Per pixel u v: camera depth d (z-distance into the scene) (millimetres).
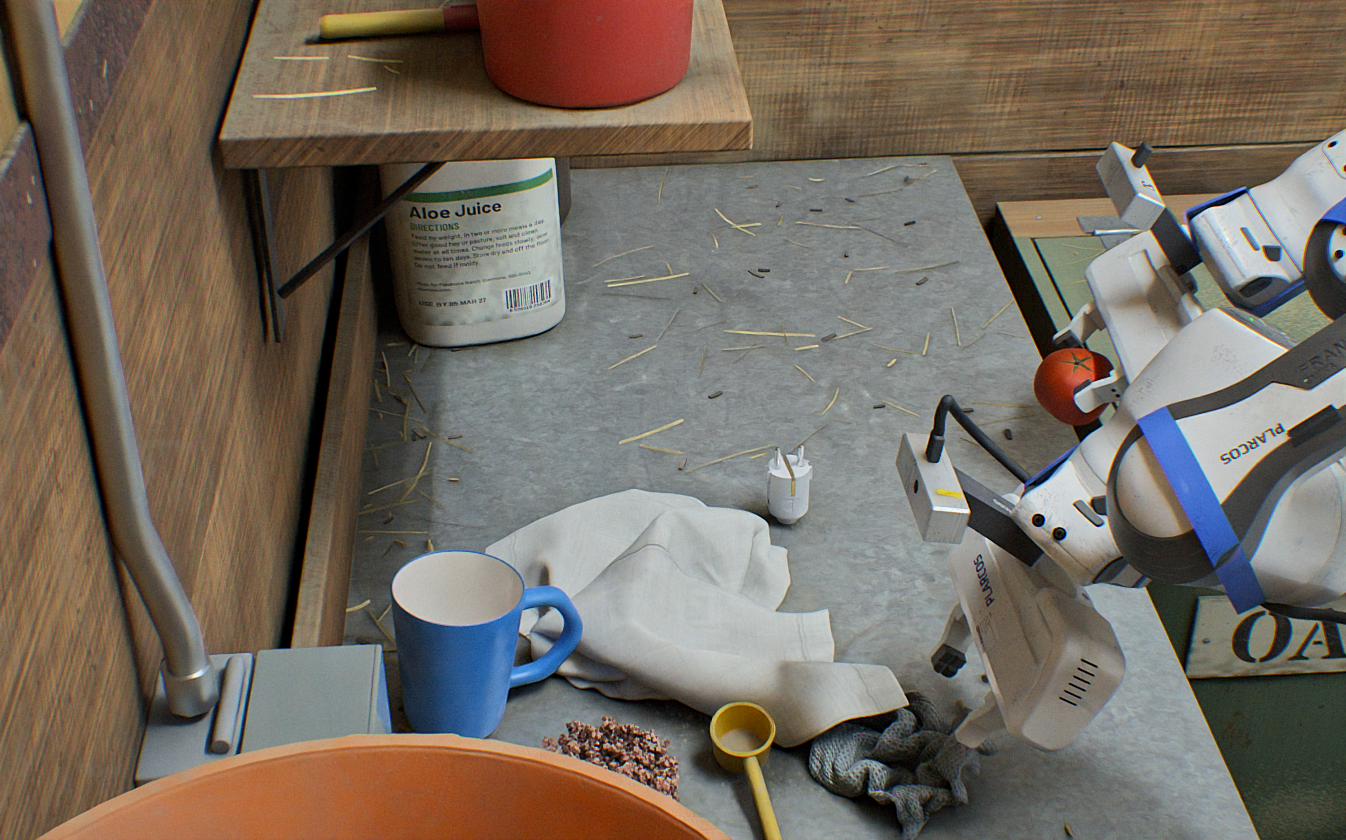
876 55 2094
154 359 964
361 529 1562
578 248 1969
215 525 1120
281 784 532
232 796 528
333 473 1469
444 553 1350
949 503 1166
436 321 1780
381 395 1733
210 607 1093
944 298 1877
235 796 528
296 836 540
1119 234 2113
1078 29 2097
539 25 1139
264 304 1342
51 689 748
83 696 796
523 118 1161
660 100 1182
